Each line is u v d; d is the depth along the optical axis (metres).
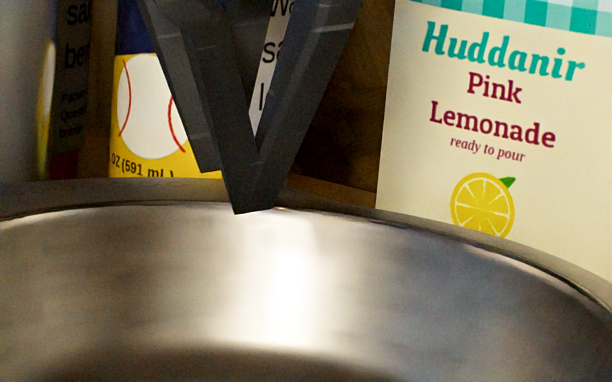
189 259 0.569
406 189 0.616
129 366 0.554
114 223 0.560
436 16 0.597
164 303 0.565
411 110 0.611
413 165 0.613
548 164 0.581
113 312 0.557
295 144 0.436
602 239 0.581
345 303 0.568
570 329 0.511
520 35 0.579
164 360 0.560
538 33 0.575
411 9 0.605
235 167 0.435
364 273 0.568
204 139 0.479
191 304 0.568
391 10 0.939
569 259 0.585
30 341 0.534
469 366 0.543
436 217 0.609
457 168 0.601
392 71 0.620
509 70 0.583
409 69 0.609
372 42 0.949
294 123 0.431
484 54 0.588
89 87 0.946
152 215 0.566
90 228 0.556
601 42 0.566
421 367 0.554
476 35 0.588
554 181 0.581
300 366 0.566
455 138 0.599
